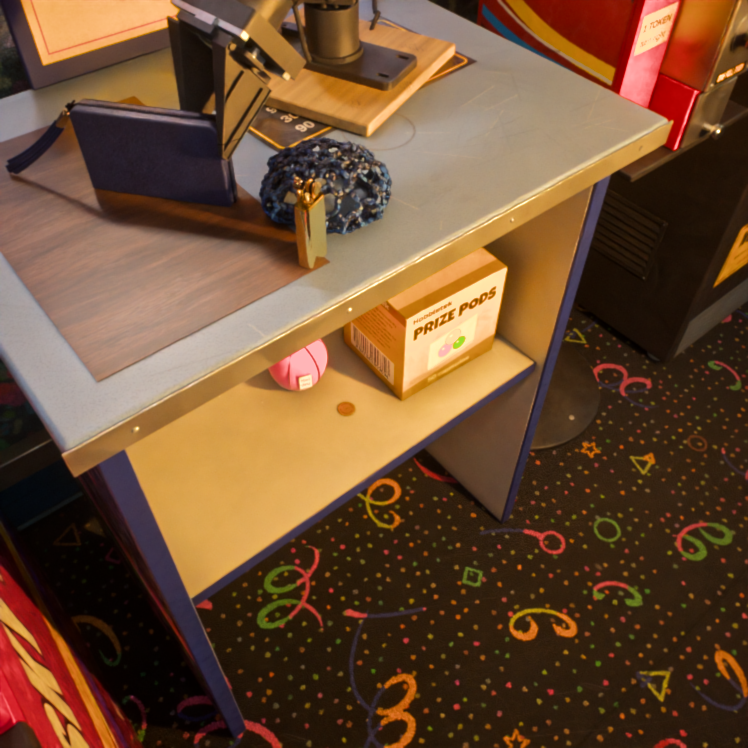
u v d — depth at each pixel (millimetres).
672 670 1294
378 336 1036
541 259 1004
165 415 550
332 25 793
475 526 1478
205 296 607
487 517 1492
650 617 1357
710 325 1751
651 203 1529
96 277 621
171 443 1022
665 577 1409
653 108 1036
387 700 1257
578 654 1311
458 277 1000
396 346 1004
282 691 1266
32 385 544
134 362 558
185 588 811
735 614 1362
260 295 608
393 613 1358
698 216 1456
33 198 694
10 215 676
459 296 989
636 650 1316
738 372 1755
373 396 1080
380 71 811
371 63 823
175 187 680
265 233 662
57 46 813
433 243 656
